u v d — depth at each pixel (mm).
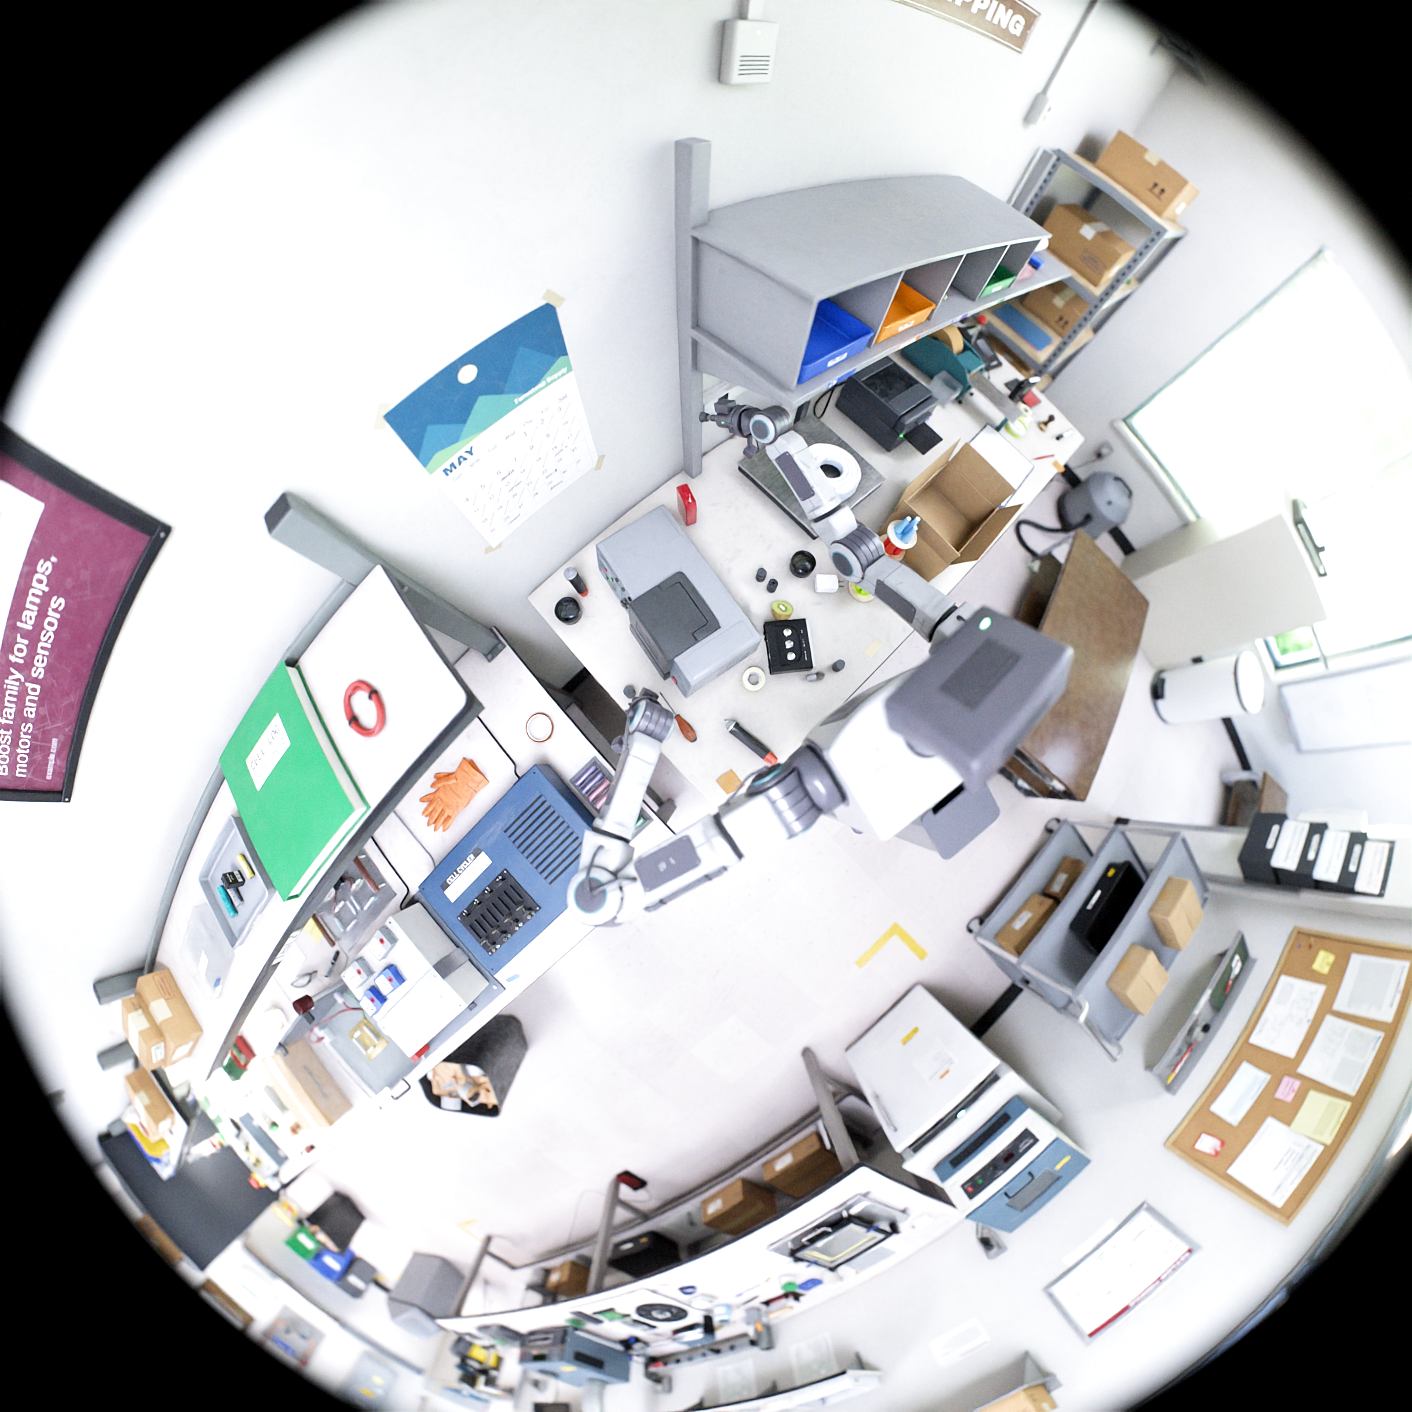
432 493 616
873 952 1943
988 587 2211
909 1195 968
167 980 368
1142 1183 594
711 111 283
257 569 405
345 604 551
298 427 328
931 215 514
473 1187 1530
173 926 417
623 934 1859
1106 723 1713
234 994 430
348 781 515
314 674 534
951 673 454
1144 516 2055
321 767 484
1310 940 683
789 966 1905
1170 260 828
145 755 324
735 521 1168
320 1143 758
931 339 1156
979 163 561
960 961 1971
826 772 661
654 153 323
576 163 285
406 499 578
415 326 357
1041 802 2103
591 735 1755
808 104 312
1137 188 490
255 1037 801
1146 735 2226
